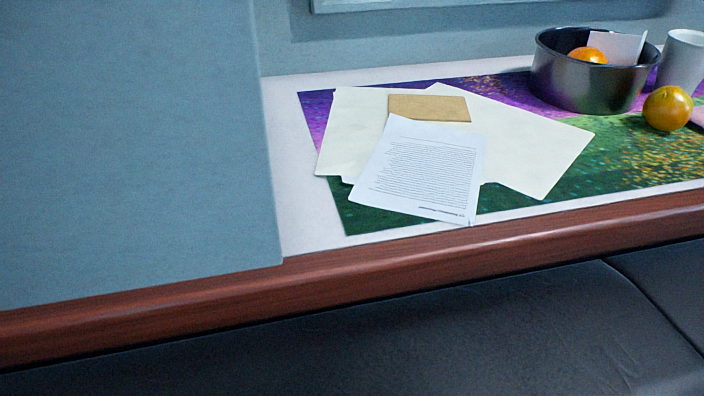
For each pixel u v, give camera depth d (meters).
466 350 0.428
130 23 0.284
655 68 0.867
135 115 0.321
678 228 0.544
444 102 0.734
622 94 0.694
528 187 0.558
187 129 0.337
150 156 0.343
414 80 0.820
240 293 0.425
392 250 0.465
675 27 0.985
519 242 0.484
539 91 0.755
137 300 0.409
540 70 0.744
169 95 0.318
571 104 0.718
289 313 0.460
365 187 0.548
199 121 0.336
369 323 0.455
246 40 0.309
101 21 0.280
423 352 0.426
